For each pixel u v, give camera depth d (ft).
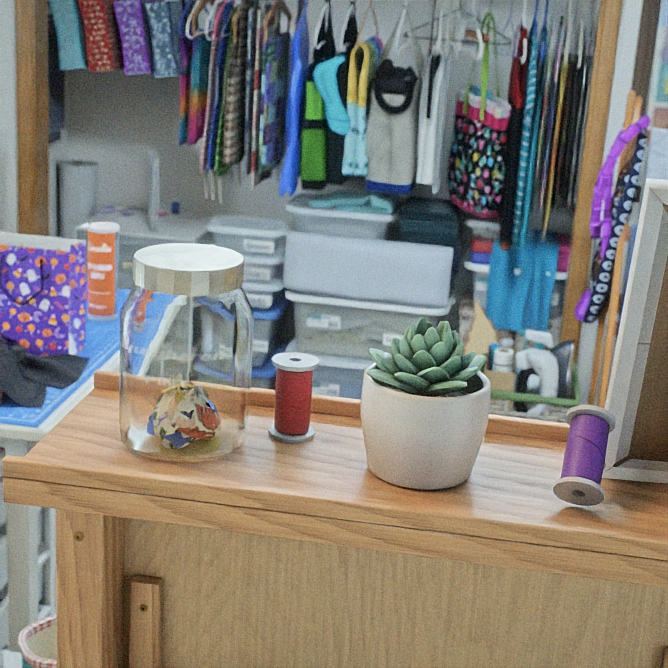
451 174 14.788
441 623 2.900
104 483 2.522
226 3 14.134
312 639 2.967
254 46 14.075
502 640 2.888
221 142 14.234
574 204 13.785
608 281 12.130
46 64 14.096
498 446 2.871
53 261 8.323
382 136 13.903
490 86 15.397
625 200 11.822
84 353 8.657
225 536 2.925
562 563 2.413
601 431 2.589
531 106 13.338
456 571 2.856
